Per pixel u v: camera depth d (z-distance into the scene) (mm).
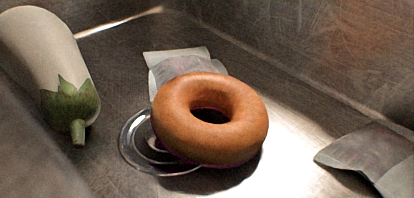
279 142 325
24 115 91
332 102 369
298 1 371
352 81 359
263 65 418
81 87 303
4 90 99
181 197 278
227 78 332
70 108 296
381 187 278
